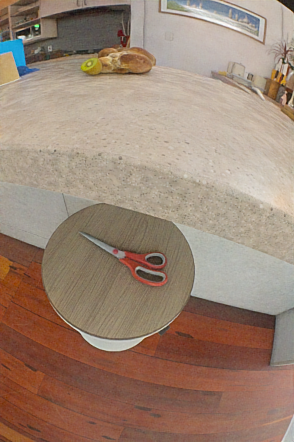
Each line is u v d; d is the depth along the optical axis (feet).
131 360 2.572
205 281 2.548
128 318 1.105
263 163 0.360
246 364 2.306
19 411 1.972
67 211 2.305
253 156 0.372
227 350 2.519
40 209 2.474
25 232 3.295
